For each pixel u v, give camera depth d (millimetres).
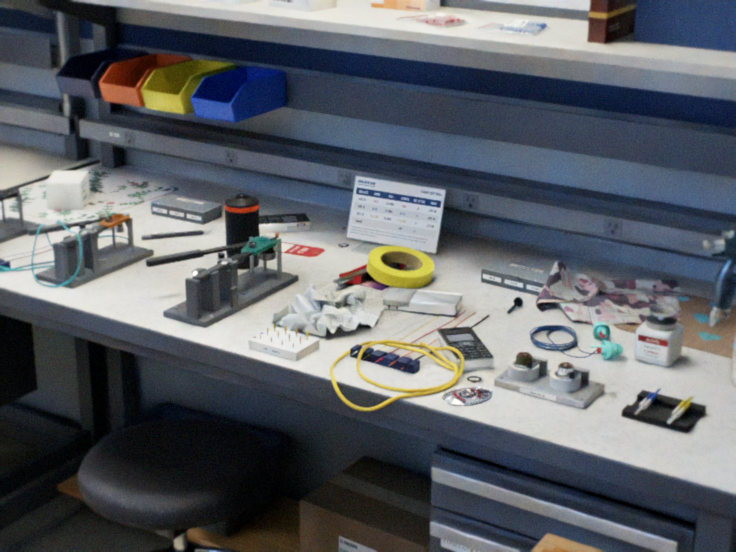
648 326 2067
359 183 2619
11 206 2831
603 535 1864
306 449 3126
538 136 2459
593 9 2180
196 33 2929
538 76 2503
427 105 2571
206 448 2442
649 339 2060
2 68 3305
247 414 3199
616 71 2415
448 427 1914
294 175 2780
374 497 2772
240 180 2988
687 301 2329
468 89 2595
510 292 2369
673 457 1784
